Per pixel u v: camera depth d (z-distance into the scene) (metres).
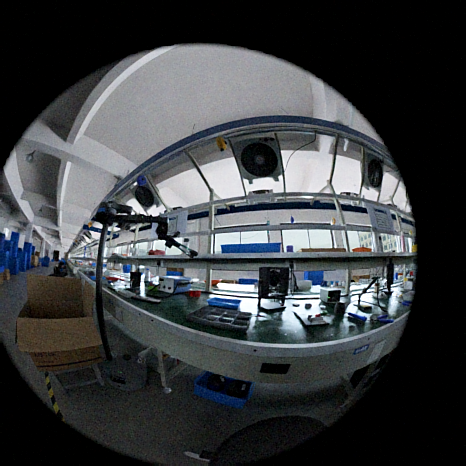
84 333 0.355
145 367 0.638
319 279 2.469
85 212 4.254
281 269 0.650
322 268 0.663
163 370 0.533
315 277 2.548
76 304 0.585
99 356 0.424
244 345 0.271
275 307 0.552
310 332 0.251
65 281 0.535
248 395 0.387
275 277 0.612
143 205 1.450
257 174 0.808
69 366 0.215
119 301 0.590
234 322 0.417
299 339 0.235
